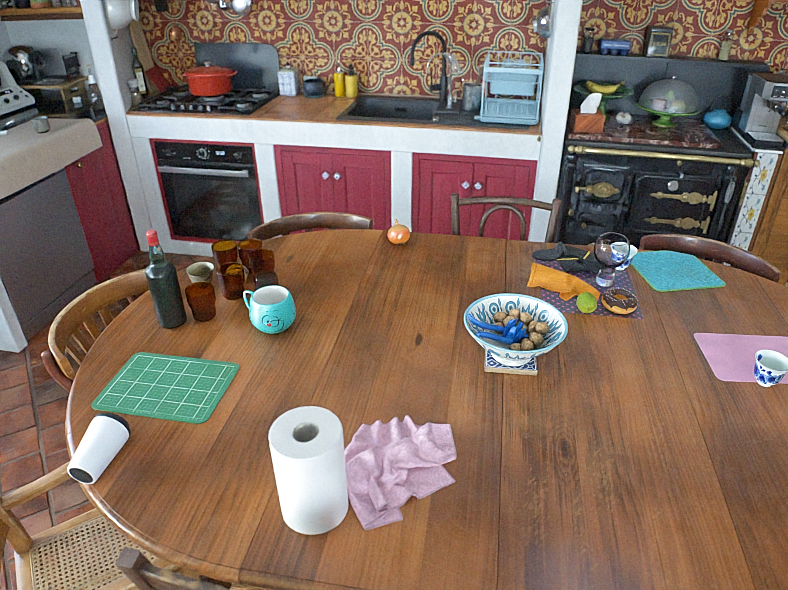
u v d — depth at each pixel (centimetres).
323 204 324.1
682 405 135.5
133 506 111.8
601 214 291.7
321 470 98.7
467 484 116.8
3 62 328.4
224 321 165.5
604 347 154.7
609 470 119.3
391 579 99.4
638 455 122.7
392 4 317.1
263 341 157.5
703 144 268.4
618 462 121.1
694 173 274.4
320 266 192.1
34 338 286.3
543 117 285.4
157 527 107.9
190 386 141.5
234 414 133.8
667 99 277.3
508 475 118.6
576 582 98.4
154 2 329.7
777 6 280.3
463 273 188.0
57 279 297.6
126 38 332.0
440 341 157.4
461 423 131.3
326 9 325.1
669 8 291.3
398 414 133.9
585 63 303.7
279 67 345.9
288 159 313.8
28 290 278.7
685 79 297.6
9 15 332.5
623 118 287.3
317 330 161.8
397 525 108.7
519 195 299.1
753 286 180.8
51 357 151.2
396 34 325.1
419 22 319.4
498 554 103.4
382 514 110.3
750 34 289.6
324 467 98.8
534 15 306.2
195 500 113.3
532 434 128.3
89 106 332.1
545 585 98.1
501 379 144.0
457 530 107.7
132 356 151.4
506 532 107.2
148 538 106.1
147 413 133.5
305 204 326.3
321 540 105.9
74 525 143.2
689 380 143.0
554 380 143.6
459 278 185.4
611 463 120.9
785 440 125.3
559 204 206.1
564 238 305.3
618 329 161.6
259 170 319.6
